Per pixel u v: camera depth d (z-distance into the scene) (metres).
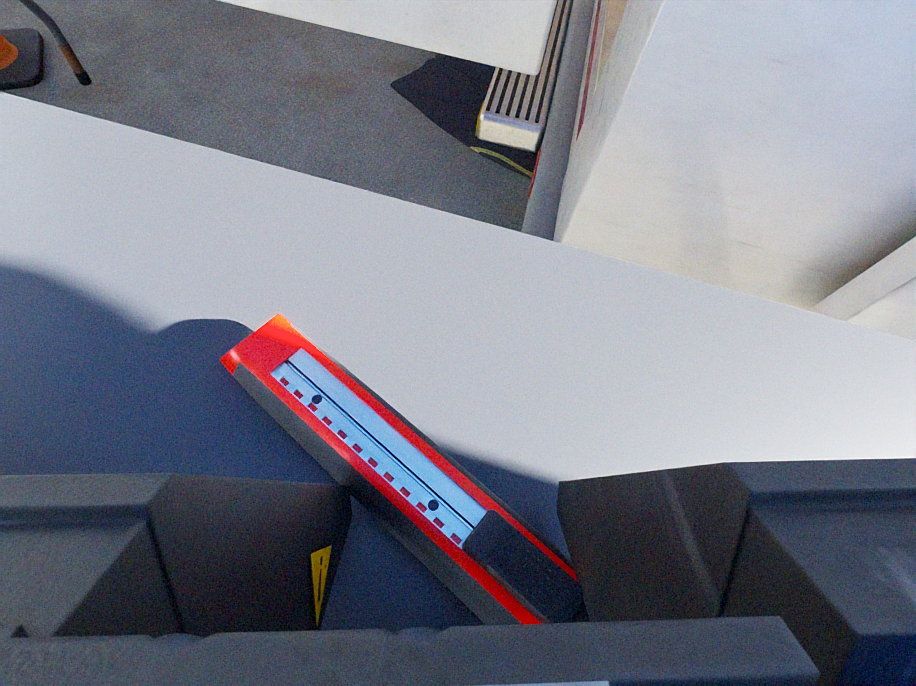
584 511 0.111
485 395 0.172
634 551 0.080
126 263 0.183
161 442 0.151
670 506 0.066
